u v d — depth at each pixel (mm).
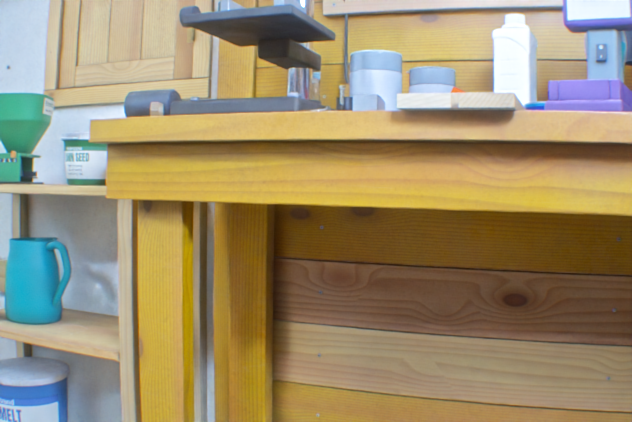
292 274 1431
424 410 1337
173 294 1087
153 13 1565
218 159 1007
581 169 825
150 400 1112
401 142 909
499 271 1279
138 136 1016
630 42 1066
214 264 1483
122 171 1070
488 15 1270
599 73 951
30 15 1706
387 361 1363
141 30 1578
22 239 1548
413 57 1326
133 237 1246
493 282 1283
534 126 812
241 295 1418
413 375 1344
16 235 1686
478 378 1297
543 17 1232
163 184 1042
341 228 1389
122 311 1254
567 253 1231
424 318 1333
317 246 1409
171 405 1097
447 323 1317
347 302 1389
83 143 1355
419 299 1336
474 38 1282
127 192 1067
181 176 1030
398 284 1350
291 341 1436
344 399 1397
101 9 1620
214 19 1014
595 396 1215
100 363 1645
